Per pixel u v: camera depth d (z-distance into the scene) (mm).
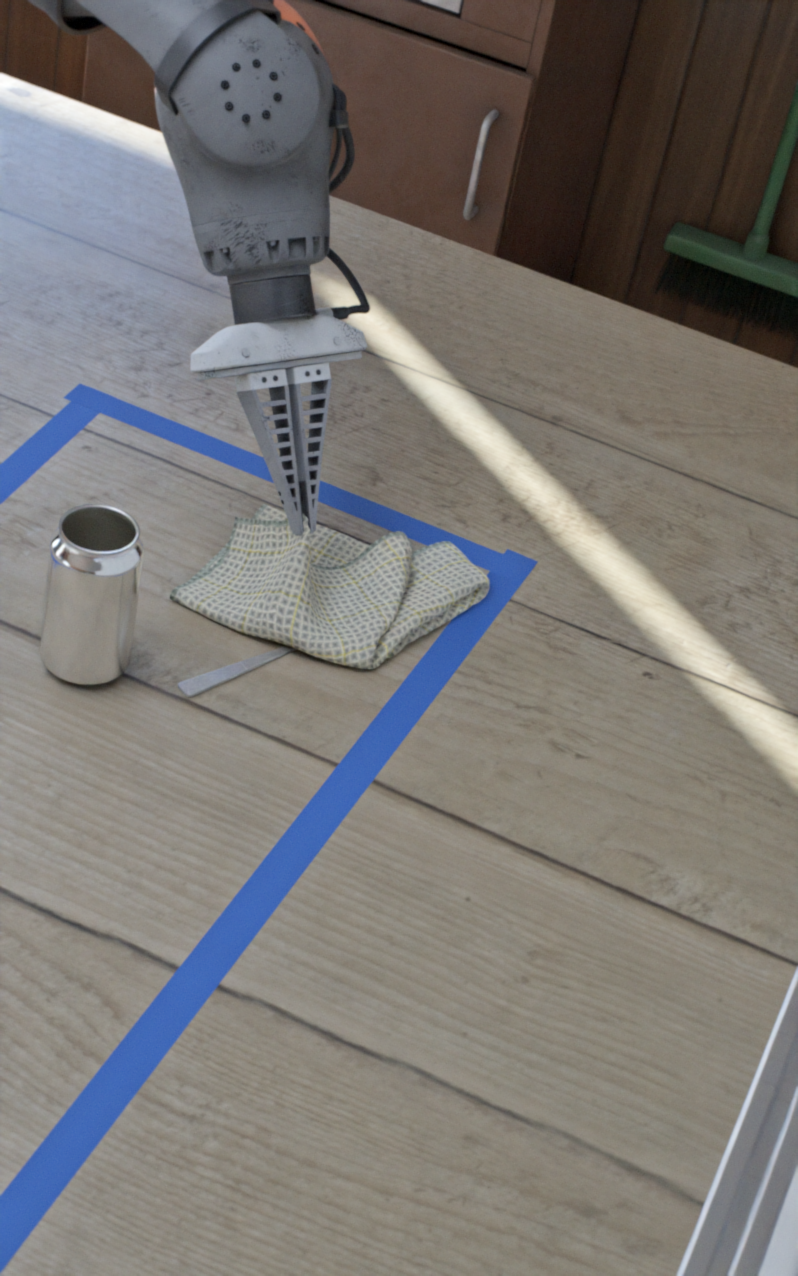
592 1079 1424
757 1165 643
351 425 1952
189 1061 1378
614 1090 1420
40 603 1692
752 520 1947
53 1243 1261
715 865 1598
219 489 1845
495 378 2054
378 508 1863
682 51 3414
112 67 3139
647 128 3501
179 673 1657
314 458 1707
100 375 1944
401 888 1525
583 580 1836
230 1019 1409
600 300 2199
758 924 1559
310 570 1705
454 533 1855
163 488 1832
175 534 1787
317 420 1707
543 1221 1332
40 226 2121
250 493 1848
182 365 1979
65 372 1938
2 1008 1384
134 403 1920
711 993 1500
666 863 1591
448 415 1992
